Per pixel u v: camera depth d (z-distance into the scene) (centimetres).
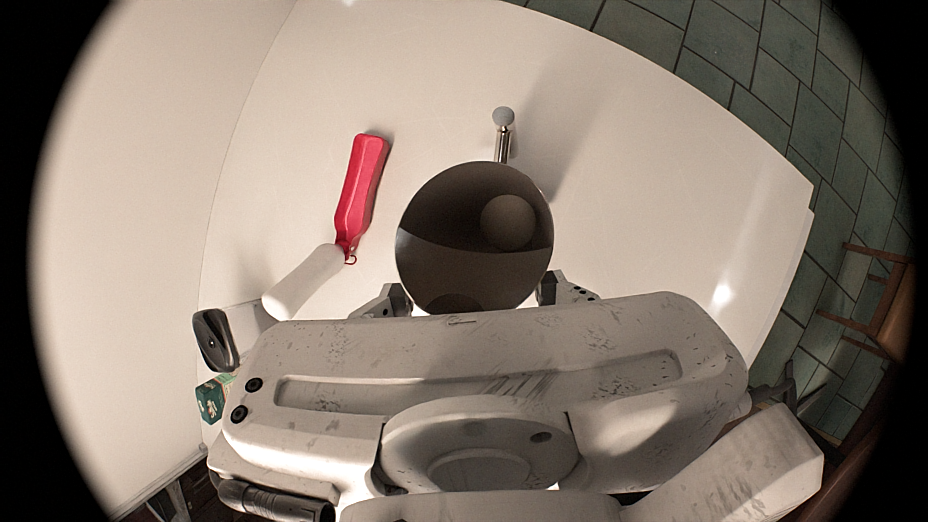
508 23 45.8
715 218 44.3
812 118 91.3
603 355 10.2
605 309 12.4
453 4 46.7
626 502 6.2
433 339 11.9
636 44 107.3
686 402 6.7
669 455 7.4
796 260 41.5
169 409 60.8
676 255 46.5
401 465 8.3
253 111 56.3
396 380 10.2
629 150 45.8
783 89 93.4
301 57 52.8
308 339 12.1
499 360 10.6
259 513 6.3
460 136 50.0
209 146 52.9
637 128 45.0
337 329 12.7
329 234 56.1
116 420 41.0
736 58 97.2
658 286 47.7
